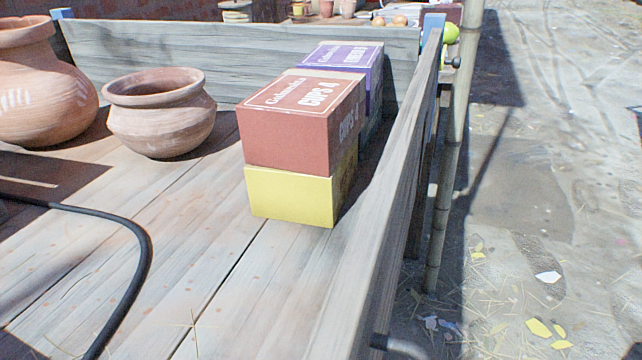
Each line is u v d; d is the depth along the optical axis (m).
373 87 0.646
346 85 0.524
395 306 1.326
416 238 1.449
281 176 0.502
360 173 0.648
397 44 0.748
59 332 0.402
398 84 0.790
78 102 0.744
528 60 3.724
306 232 0.524
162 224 0.551
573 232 1.611
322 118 0.438
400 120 0.371
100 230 0.544
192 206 0.585
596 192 1.847
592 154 2.154
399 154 0.314
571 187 1.890
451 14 1.422
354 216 0.550
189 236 0.526
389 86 0.798
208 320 0.408
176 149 0.672
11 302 0.438
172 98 0.626
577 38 4.385
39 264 0.490
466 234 1.626
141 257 0.480
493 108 2.760
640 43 4.101
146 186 0.639
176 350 0.385
